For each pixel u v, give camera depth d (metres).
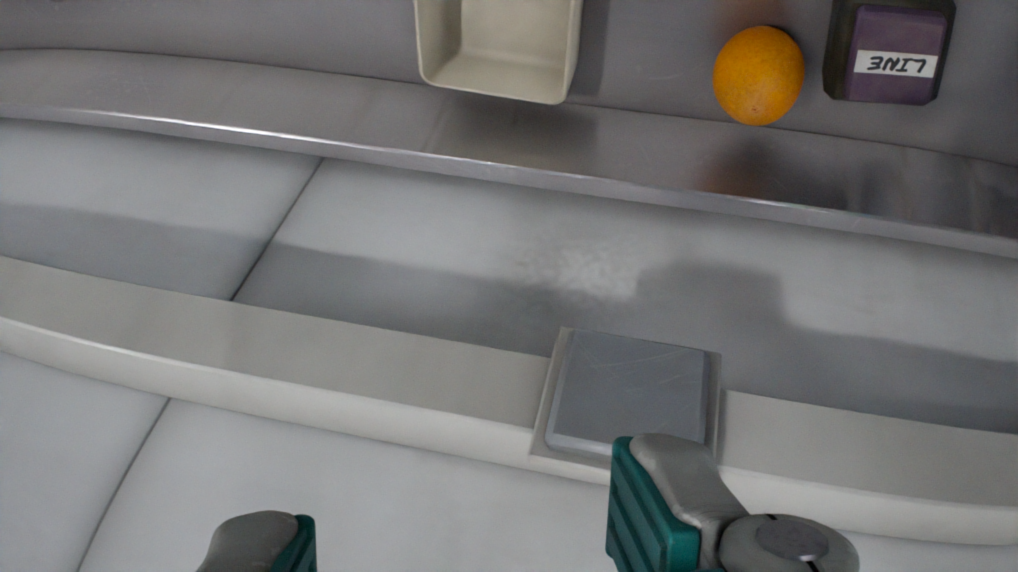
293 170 0.601
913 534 0.381
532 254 0.536
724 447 0.380
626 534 0.098
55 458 0.424
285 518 0.105
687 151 0.561
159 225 0.559
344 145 0.571
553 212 0.566
